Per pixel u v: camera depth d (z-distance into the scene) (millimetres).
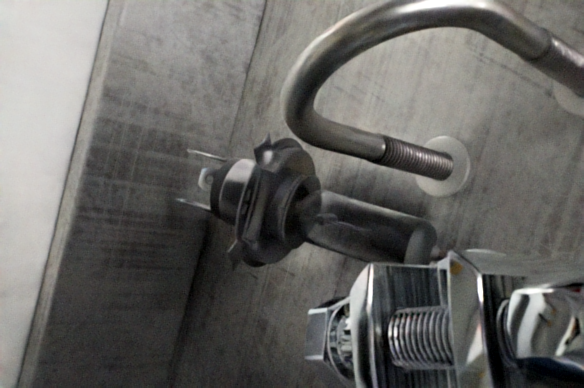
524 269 98
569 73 144
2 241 228
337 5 233
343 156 222
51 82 226
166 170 248
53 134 231
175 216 256
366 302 97
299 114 132
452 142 182
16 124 221
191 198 259
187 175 255
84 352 244
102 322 246
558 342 78
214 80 252
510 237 176
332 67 119
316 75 121
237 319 250
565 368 79
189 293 271
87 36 230
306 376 221
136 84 230
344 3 230
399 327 98
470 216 185
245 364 243
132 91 230
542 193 171
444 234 190
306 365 222
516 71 181
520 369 83
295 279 231
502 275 91
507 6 121
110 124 227
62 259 229
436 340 93
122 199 238
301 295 228
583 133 165
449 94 195
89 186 228
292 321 229
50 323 231
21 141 224
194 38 242
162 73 236
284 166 194
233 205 200
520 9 182
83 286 236
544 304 81
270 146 192
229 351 251
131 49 226
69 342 238
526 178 175
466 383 85
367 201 212
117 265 244
